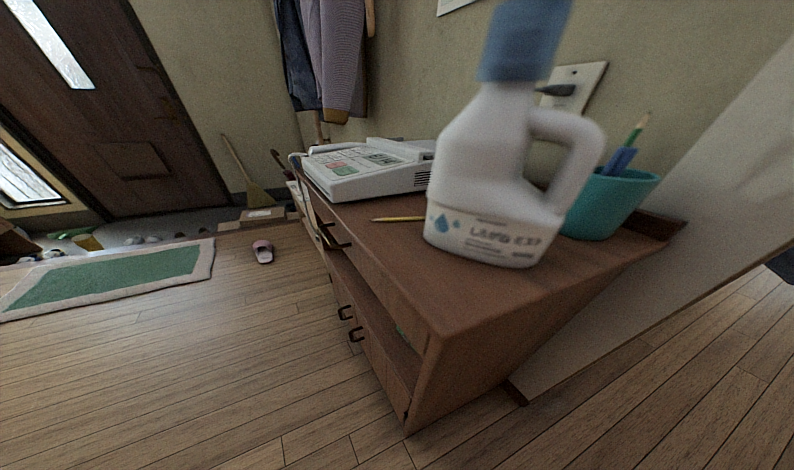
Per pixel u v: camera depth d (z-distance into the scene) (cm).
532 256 23.6
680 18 24.8
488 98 18.1
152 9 146.1
